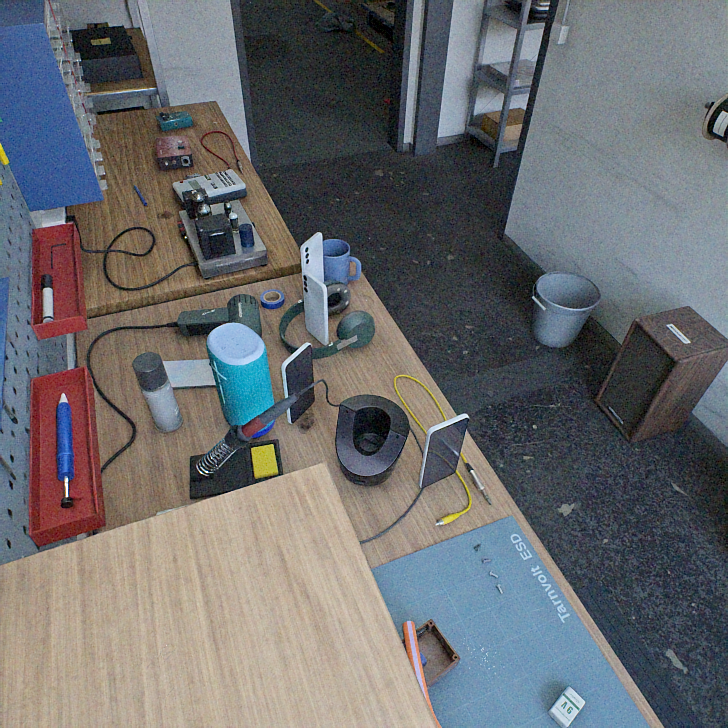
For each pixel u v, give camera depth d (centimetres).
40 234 107.4
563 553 187.1
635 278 233.2
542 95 256.9
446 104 384.0
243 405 98.4
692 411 223.4
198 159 186.7
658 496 203.3
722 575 182.9
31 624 44.1
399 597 85.8
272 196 348.3
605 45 217.1
